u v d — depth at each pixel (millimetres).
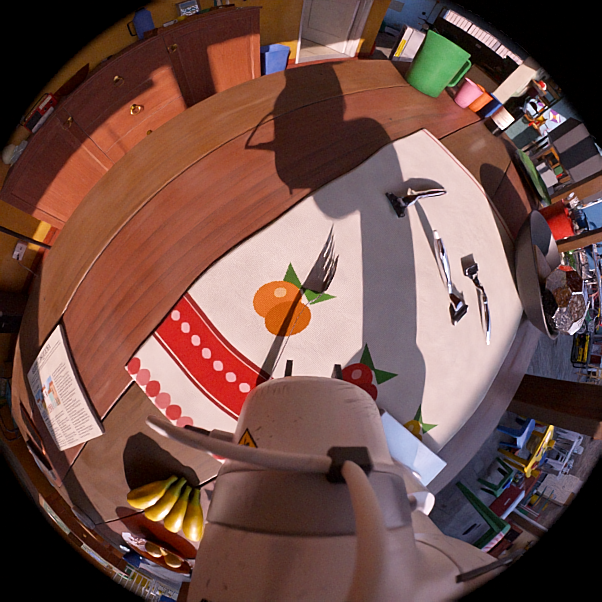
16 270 529
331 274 239
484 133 332
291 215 244
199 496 203
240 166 245
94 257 213
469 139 310
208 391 220
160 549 149
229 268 232
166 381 215
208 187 239
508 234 290
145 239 225
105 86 262
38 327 183
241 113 252
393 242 255
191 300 225
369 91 287
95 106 320
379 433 77
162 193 232
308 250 243
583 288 126
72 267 206
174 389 215
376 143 270
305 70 278
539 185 330
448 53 137
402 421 239
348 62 298
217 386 221
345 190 253
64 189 534
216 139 244
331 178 255
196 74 611
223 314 228
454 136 301
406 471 195
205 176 239
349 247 248
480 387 256
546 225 230
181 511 161
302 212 245
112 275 217
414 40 460
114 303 215
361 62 304
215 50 500
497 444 1085
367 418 81
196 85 694
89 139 460
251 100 256
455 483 1018
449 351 253
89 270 215
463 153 297
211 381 221
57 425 162
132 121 613
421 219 263
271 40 768
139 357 212
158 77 464
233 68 714
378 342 243
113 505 165
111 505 163
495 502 1011
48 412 160
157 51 286
